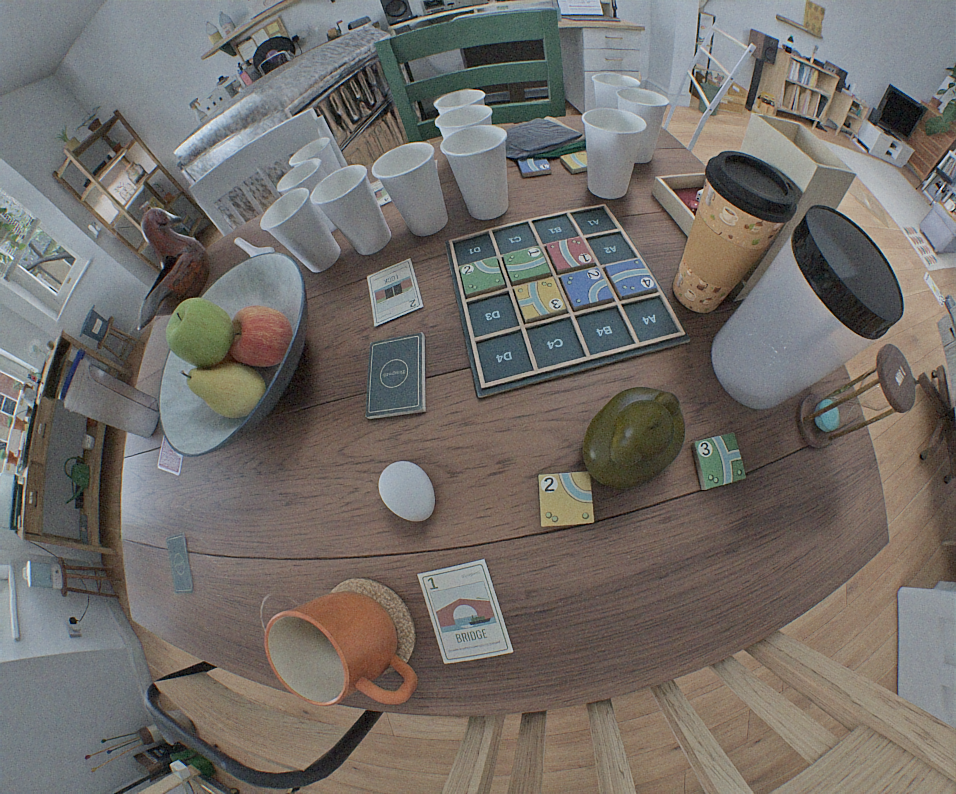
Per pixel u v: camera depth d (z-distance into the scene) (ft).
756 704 0.489
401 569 0.855
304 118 1.528
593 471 0.800
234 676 2.602
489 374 1.022
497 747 0.743
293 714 2.370
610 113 1.038
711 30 2.078
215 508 1.026
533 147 1.446
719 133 5.114
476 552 0.845
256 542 0.948
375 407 1.037
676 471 0.832
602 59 4.152
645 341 0.960
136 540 1.032
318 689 0.518
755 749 1.280
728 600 0.657
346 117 2.486
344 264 1.381
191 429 0.976
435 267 1.263
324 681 0.567
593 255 1.118
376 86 2.721
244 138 1.951
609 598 0.737
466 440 0.974
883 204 3.720
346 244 1.440
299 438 1.076
